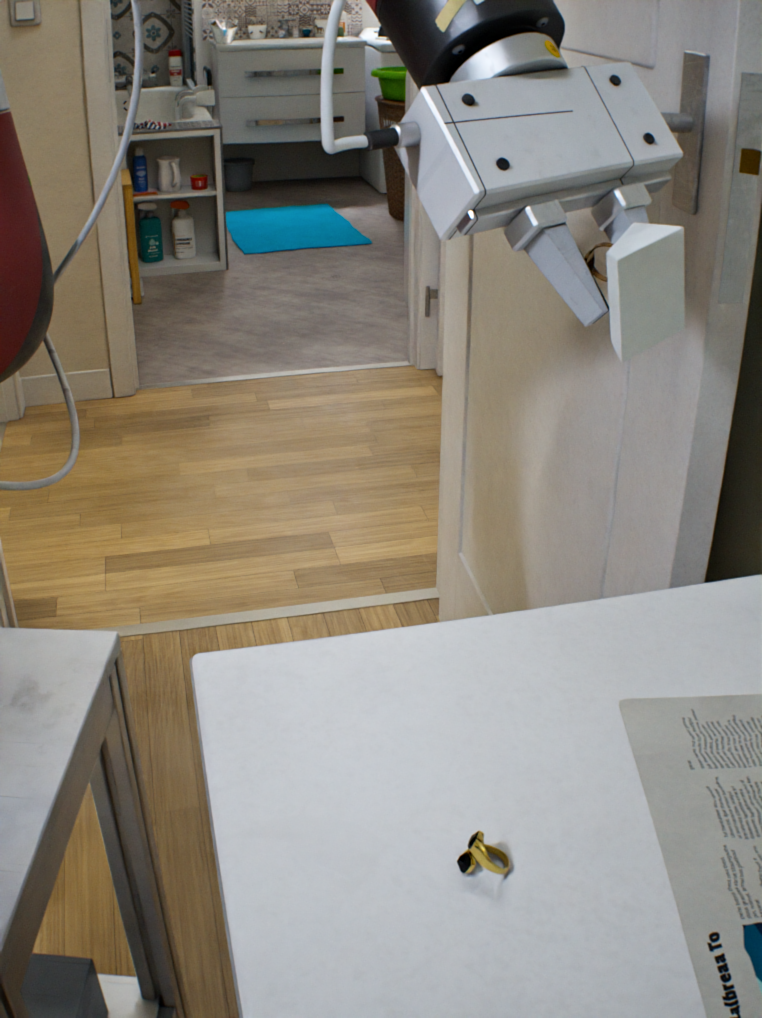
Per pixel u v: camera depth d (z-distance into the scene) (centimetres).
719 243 80.5
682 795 50.2
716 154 78.4
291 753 53.4
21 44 246.1
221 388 301.8
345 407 289.1
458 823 48.9
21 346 66.7
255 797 50.4
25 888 62.3
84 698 79.0
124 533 227.2
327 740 54.3
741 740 53.7
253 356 325.3
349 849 47.4
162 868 142.6
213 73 538.7
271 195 546.6
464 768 52.4
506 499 147.1
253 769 52.2
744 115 75.7
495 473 151.4
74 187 266.9
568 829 48.4
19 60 247.9
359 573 213.2
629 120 47.6
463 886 45.4
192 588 207.9
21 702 78.4
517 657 60.7
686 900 44.1
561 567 126.3
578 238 110.0
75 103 256.7
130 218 360.3
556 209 45.1
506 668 59.8
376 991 40.3
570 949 42.0
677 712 55.9
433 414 284.9
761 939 41.8
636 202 47.2
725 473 114.9
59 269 72.3
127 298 288.9
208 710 56.4
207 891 139.1
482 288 149.0
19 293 64.7
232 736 54.5
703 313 84.1
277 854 47.1
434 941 42.6
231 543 223.6
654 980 40.4
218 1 530.3
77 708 77.9
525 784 51.3
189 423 279.7
